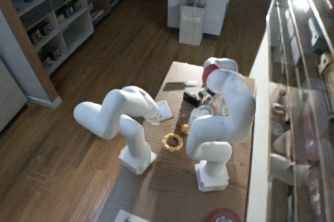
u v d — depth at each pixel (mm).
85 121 658
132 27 3354
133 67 2698
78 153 1905
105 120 635
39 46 2196
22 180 1719
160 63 2758
